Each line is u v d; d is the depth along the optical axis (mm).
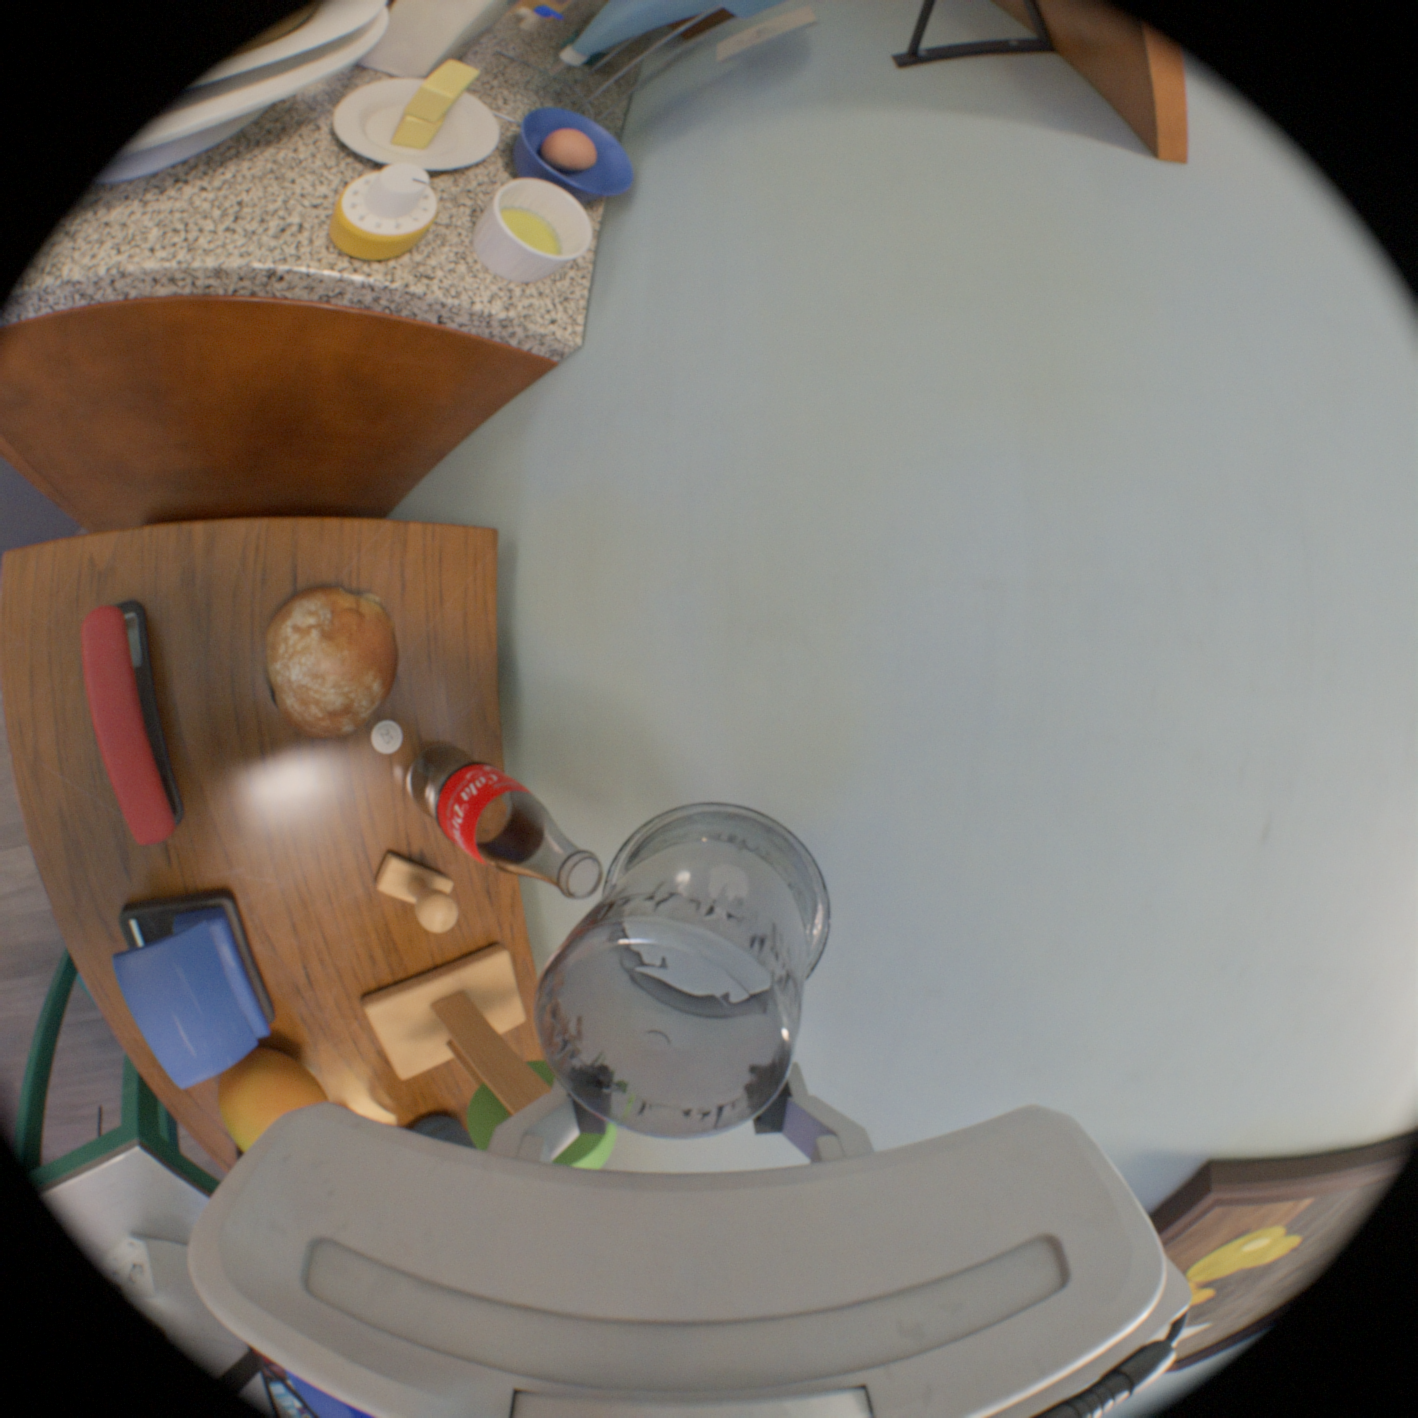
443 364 282
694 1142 360
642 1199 62
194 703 179
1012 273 121
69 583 82
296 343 180
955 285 140
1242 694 103
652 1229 54
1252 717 100
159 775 142
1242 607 98
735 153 179
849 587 208
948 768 190
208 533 168
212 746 192
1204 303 65
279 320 147
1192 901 119
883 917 217
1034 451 144
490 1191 56
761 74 131
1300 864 81
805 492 213
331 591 227
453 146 132
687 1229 55
